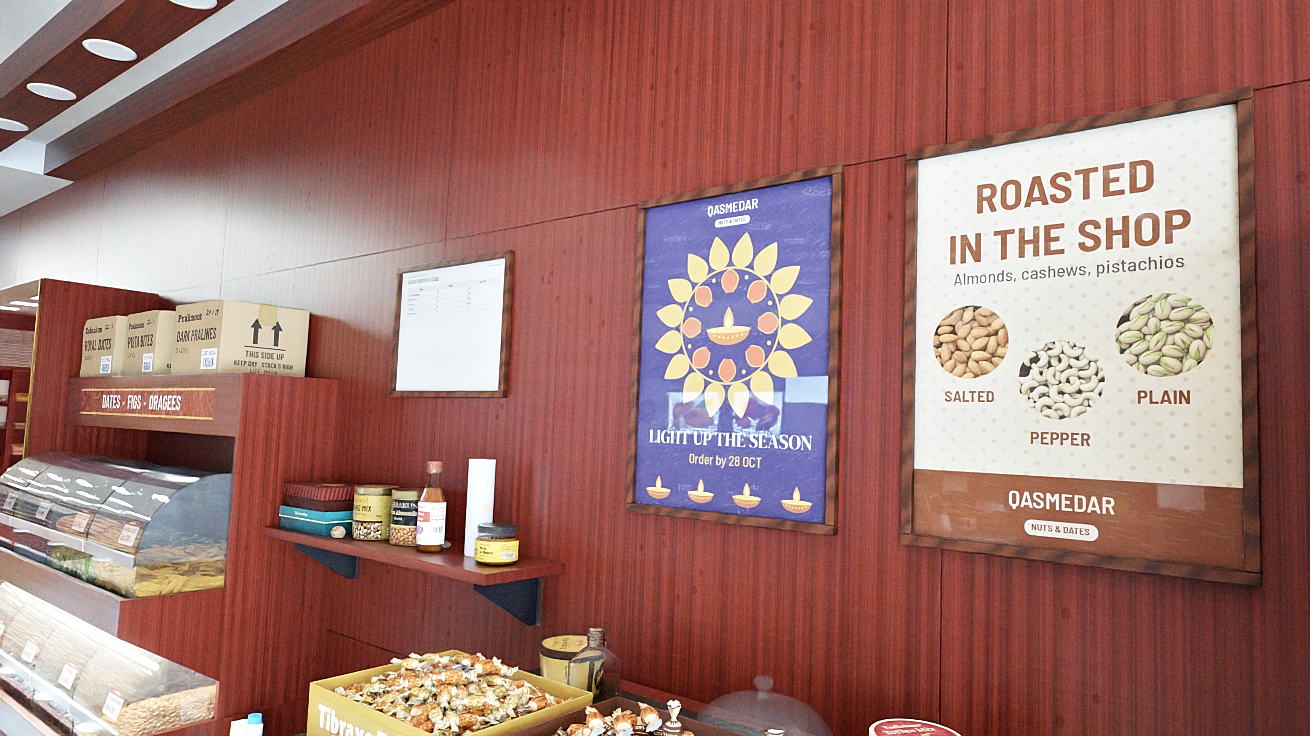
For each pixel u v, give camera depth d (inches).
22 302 114.23
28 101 111.62
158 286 121.60
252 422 80.21
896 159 50.58
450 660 48.56
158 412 91.47
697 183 60.11
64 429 110.66
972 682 45.23
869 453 50.08
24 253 166.46
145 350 97.40
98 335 106.86
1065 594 42.72
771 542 53.80
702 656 56.41
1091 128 43.41
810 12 55.31
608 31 67.18
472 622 71.57
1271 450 37.88
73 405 109.22
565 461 66.15
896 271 49.97
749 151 57.47
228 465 101.78
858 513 50.20
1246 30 39.84
